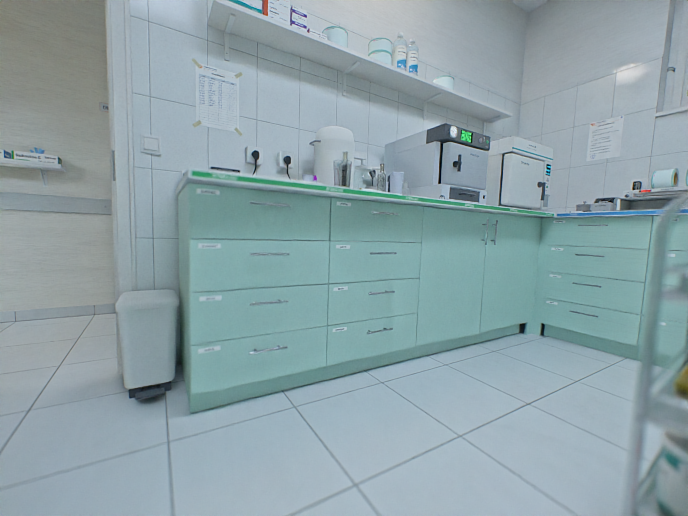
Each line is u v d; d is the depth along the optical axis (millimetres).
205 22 1537
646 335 571
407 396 1376
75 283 2401
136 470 909
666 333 1722
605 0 2379
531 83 2853
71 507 783
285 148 1804
